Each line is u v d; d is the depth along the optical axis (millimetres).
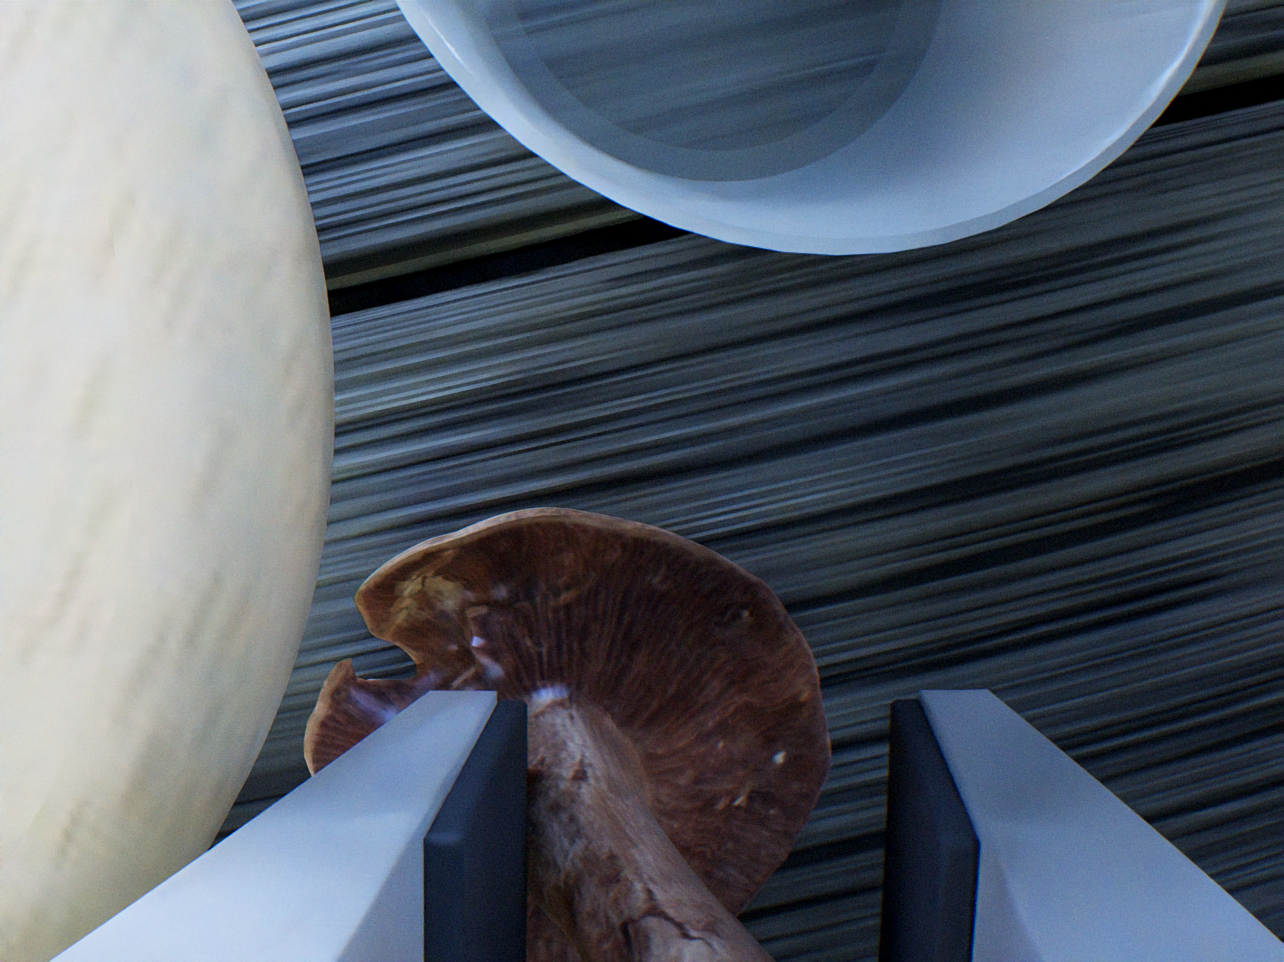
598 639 132
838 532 138
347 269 147
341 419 147
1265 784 130
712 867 137
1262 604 129
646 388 141
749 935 108
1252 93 357
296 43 146
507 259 403
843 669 138
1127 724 133
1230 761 130
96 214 91
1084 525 133
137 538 92
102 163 91
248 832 92
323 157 146
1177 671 131
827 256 137
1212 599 130
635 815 118
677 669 132
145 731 93
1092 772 134
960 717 105
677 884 111
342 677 140
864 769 138
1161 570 131
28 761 94
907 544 137
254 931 77
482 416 144
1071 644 134
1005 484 134
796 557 139
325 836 91
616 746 130
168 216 91
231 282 92
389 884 84
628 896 111
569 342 142
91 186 91
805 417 138
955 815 88
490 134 143
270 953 74
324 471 99
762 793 135
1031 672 135
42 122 91
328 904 80
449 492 145
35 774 94
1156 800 132
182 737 94
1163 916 66
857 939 139
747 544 140
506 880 111
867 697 138
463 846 93
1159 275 130
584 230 144
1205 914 66
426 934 94
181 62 92
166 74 91
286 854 88
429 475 146
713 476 140
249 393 92
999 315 134
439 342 145
